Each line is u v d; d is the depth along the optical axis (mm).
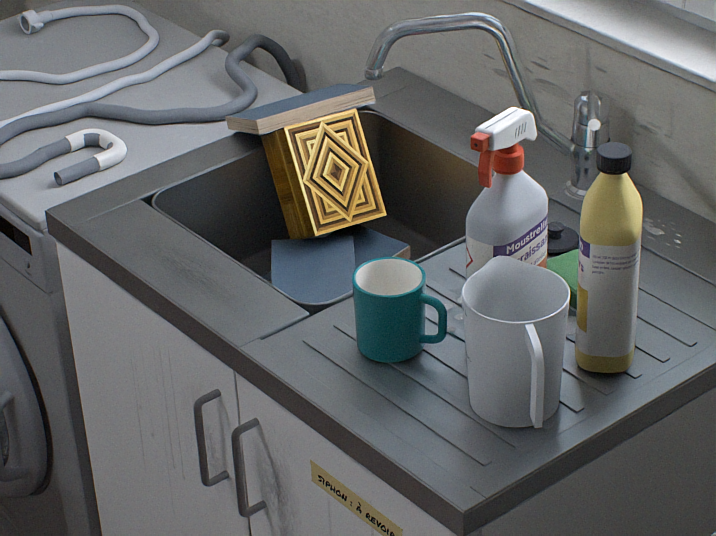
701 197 2210
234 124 2431
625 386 1930
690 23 2231
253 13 2868
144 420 2316
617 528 1967
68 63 2762
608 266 1865
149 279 2140
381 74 2179
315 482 1997
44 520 2810
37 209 2388
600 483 1906
